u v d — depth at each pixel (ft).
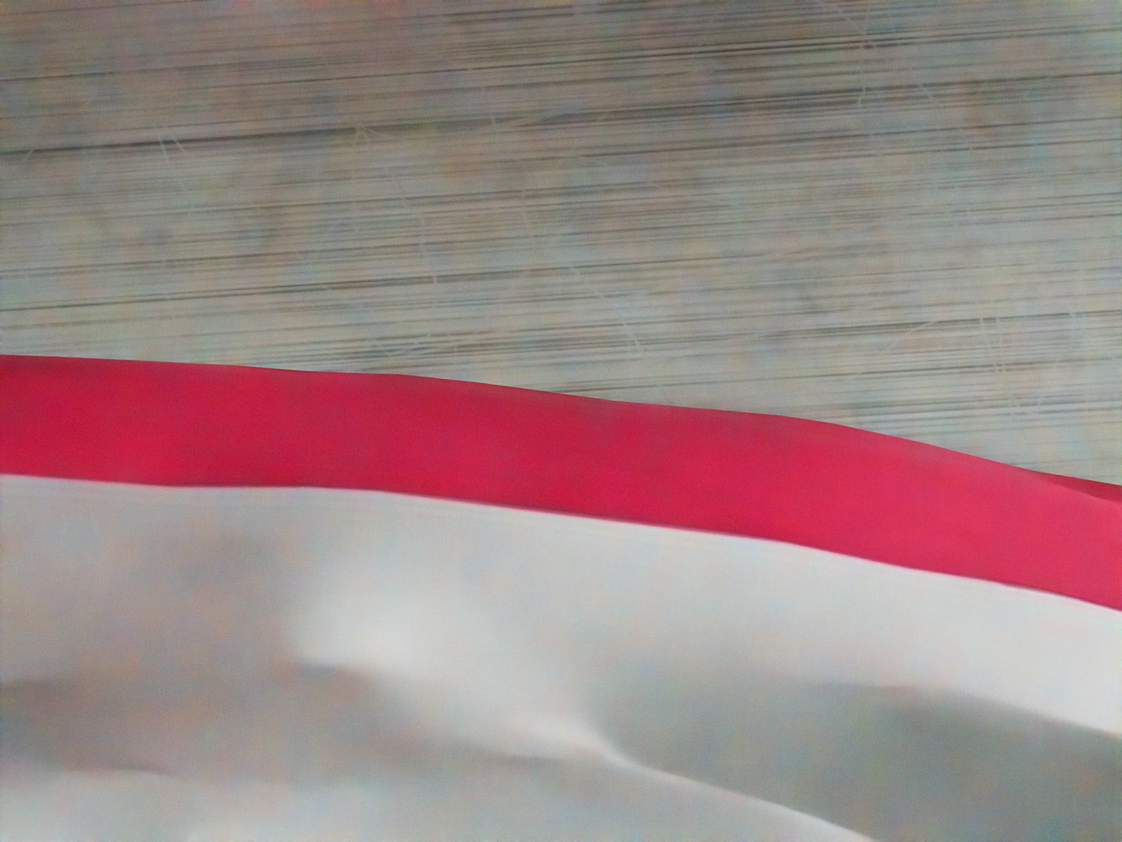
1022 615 0.331
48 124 1.187
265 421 0.361
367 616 0.281
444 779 0.223
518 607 0.298
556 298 1.162
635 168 1.164
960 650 0.313
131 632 0.268
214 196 1.178
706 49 1.166
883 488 0.373
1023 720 0.270
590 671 0.281
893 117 1.158
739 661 0.288
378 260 1.170
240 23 1.184
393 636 0.278
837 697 0.275
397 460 0.348
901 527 0.357
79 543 0.306
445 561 0.311
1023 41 1.156
